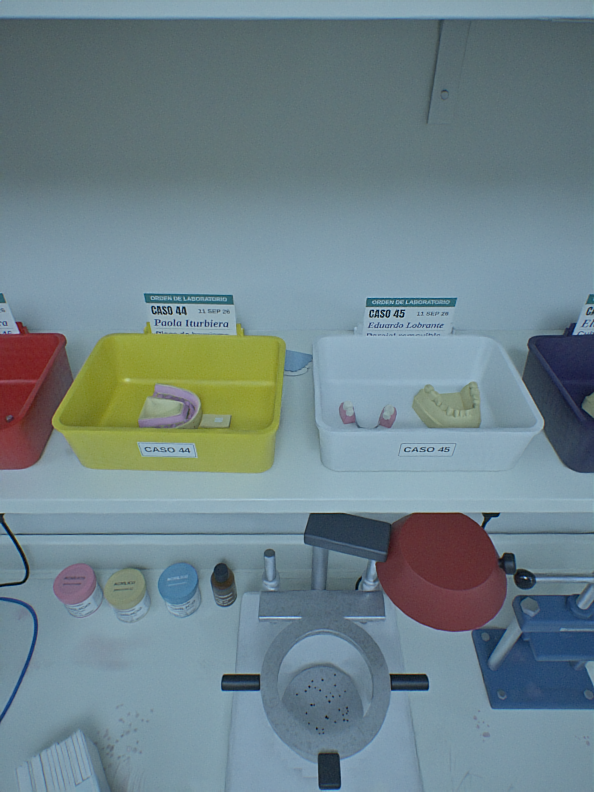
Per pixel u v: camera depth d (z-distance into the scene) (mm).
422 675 604
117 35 441
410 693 800
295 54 451
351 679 715
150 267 587
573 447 447
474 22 436
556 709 783
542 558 939
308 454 480
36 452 463
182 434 416
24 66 456
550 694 783
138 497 441
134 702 790
